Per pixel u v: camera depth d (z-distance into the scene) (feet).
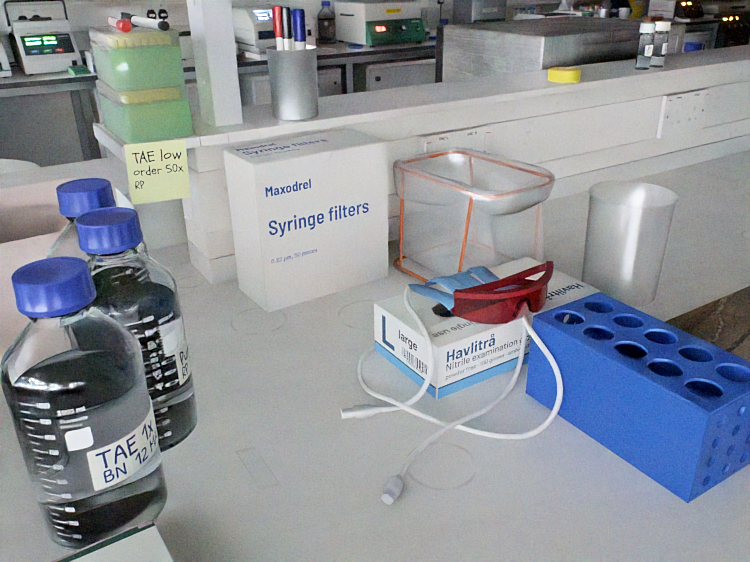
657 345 2.095
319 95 11.725
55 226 3.073
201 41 2.955
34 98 11.425
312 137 3.120
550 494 1.959
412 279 3.295
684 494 1.919
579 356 2.141
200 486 2.008
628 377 1.990
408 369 2.502
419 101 3.534
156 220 3.636
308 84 3.099
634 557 1.749
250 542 1.811
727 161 5.118
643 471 2.030
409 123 3.550
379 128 3.461
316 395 2.423
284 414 2.323
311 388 2.463
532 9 16.567
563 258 3.501
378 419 2.291
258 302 3.063
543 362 2.295
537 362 2.321
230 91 3.042
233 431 2.242
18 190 2.938
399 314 2.518
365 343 2.748
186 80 10.749
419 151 3.648
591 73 4.317
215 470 2.071
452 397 2.400
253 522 1.876
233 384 2.493
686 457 1.881
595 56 4.857
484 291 2.387
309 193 2.908
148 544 1.708
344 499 1.952
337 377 2.526
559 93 4.059
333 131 3.225
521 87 3.879
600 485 1.989
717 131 5.087
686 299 3.063
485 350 2.432
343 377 2.525
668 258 3.483
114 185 4.770
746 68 4.998
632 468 2.054
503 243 3.698
